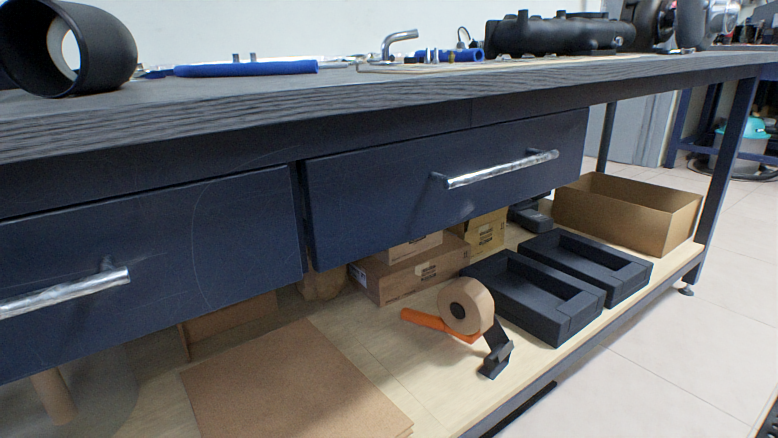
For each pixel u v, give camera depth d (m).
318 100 0.315
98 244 0.289
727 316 1.238
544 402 0.972
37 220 0.263
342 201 0.402
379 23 1.211
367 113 0.385
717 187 1.202
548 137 0.573
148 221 0.304
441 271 1.117
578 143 0.625
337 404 0.729
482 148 0.498
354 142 0.386
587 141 3.048
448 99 0.392
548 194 1.740
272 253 0.374
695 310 1.275
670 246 1.219
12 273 0.264
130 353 0.902
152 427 0.715
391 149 0.417
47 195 0.261
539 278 1.045
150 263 0.314
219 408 0.729
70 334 0.296
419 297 1.070
